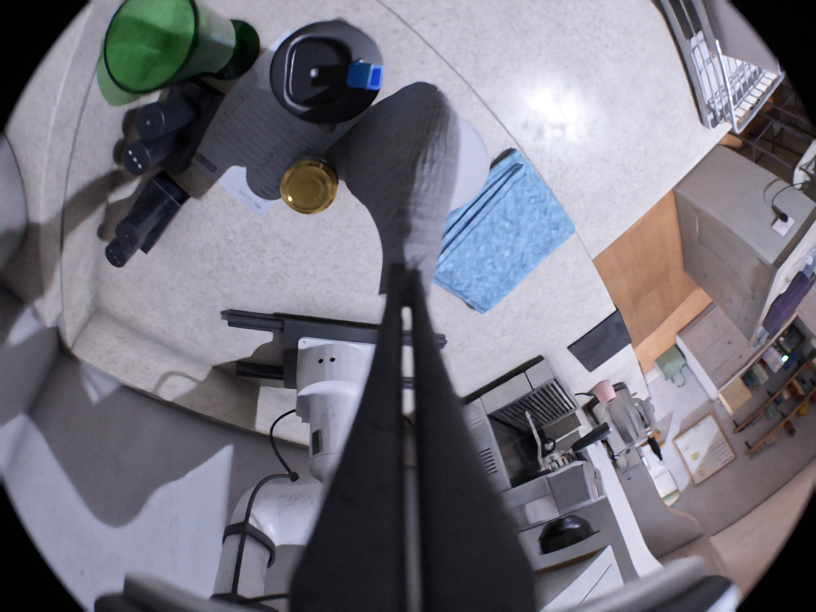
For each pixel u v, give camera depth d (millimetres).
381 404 57
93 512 199
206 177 280
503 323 537
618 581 366
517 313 526
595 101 282
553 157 334
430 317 74
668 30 197
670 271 1950
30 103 66
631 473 1862
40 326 197
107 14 67
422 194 95
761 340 1161
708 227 1263
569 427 808
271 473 466
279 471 480
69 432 232
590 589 295
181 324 413
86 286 285
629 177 362
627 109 288
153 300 371
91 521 188
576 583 287
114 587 152
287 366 482
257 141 269
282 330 434
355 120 277
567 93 275
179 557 254
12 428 139
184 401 409
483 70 255
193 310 400
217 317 419
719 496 1839
